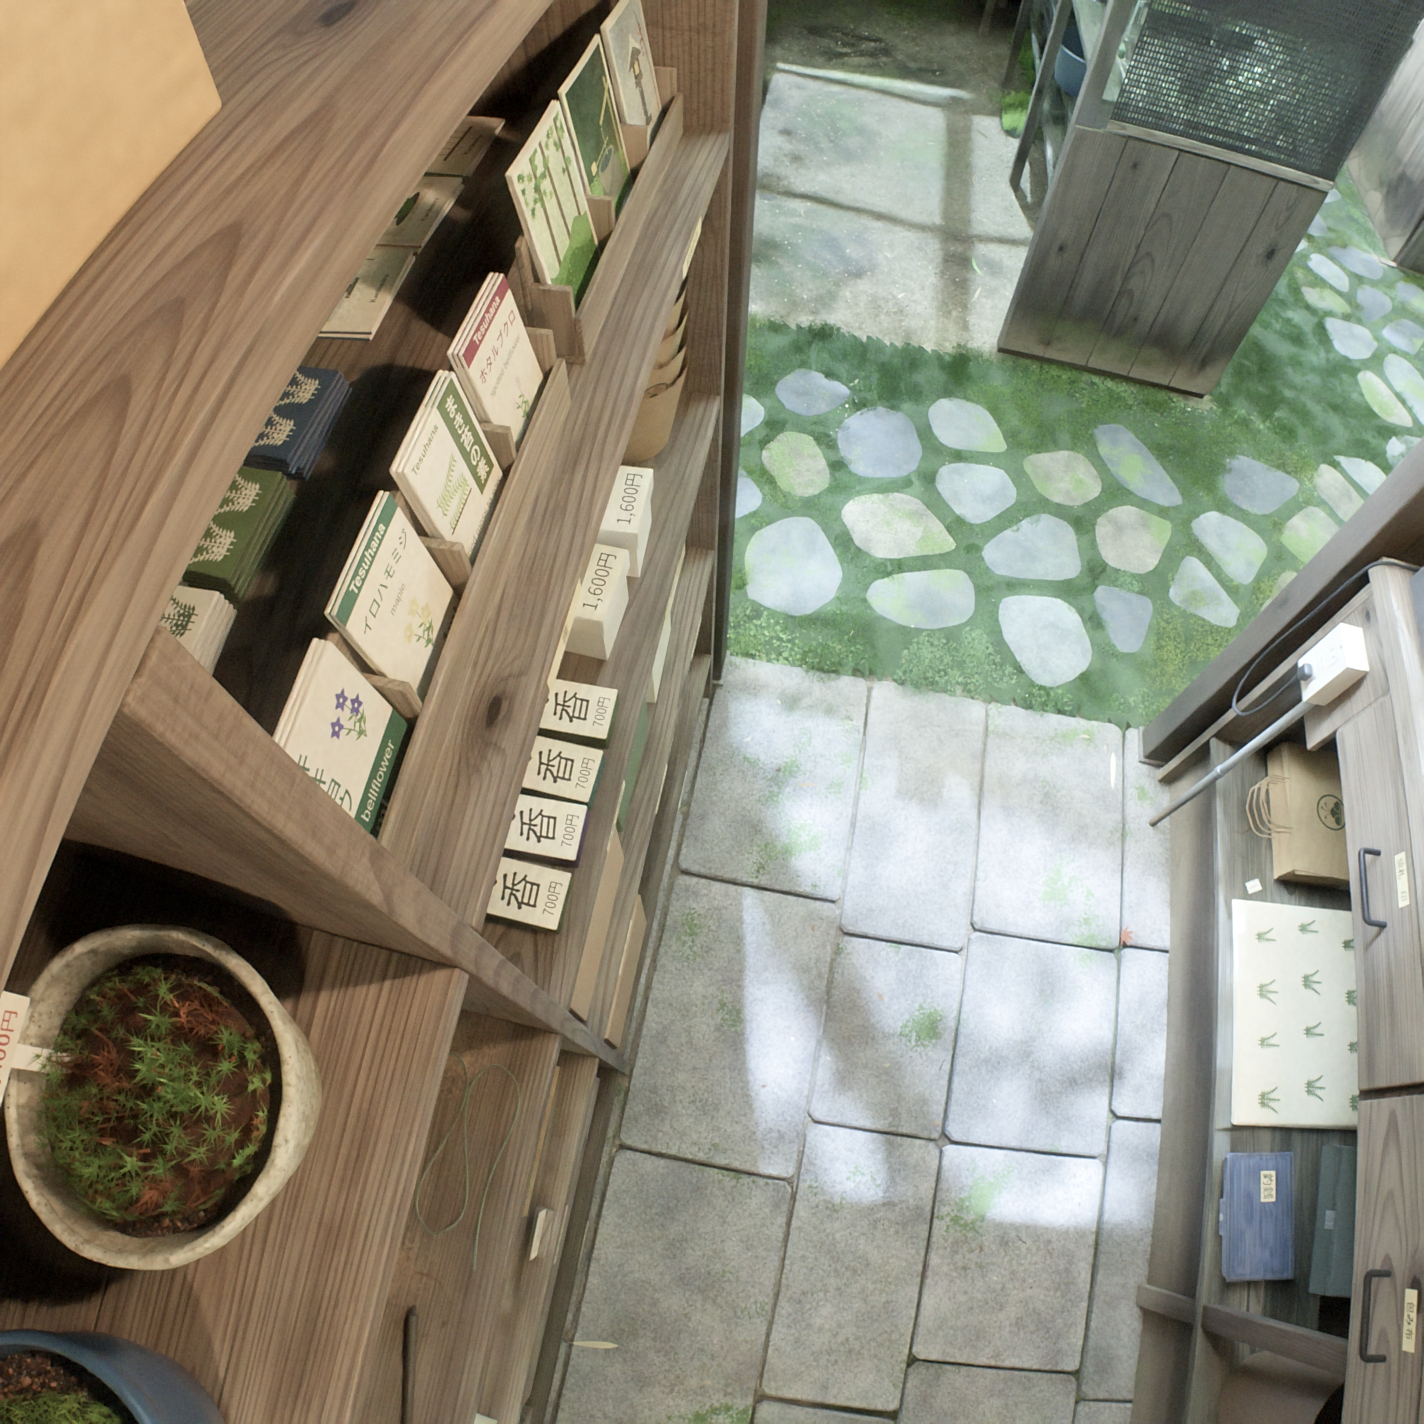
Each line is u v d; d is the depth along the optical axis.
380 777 0.459
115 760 0.218
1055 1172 1.516
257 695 0.526
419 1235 0.709
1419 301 2.727
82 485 0.174
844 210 2.754
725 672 1.968
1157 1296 1.332
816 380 2.381
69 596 0.161
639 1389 1.344
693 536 1.438
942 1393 1.339
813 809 1.842
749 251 1.031
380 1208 0.400
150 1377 0.301
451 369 0.507
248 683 0.530
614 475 0.620
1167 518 2.202
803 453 2.261
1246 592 2.104
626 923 1.189
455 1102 0.765
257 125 0.240
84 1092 0.314
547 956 0.828
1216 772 1.560
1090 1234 1.461
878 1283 1.432
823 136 2.968
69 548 0.166
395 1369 0.654
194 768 0.204
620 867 1.208
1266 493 2.255
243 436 0.199
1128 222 1.973
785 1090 1.592
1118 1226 1.465
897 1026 1.646
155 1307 0.368
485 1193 0.727
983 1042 1.631
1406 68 2.677
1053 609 2.066
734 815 1.835
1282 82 1.559
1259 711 1.535
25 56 0.165
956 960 1.703
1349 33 1.418
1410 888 0.968
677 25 0.718
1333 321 2.626
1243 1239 1.208
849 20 3.453
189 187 0.225
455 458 0.499
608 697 0.920
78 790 0.162
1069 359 2.400
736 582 2.079
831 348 2.441
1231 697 1.595
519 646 0.544
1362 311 2.667
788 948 1.714
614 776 0.911
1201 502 2.231
